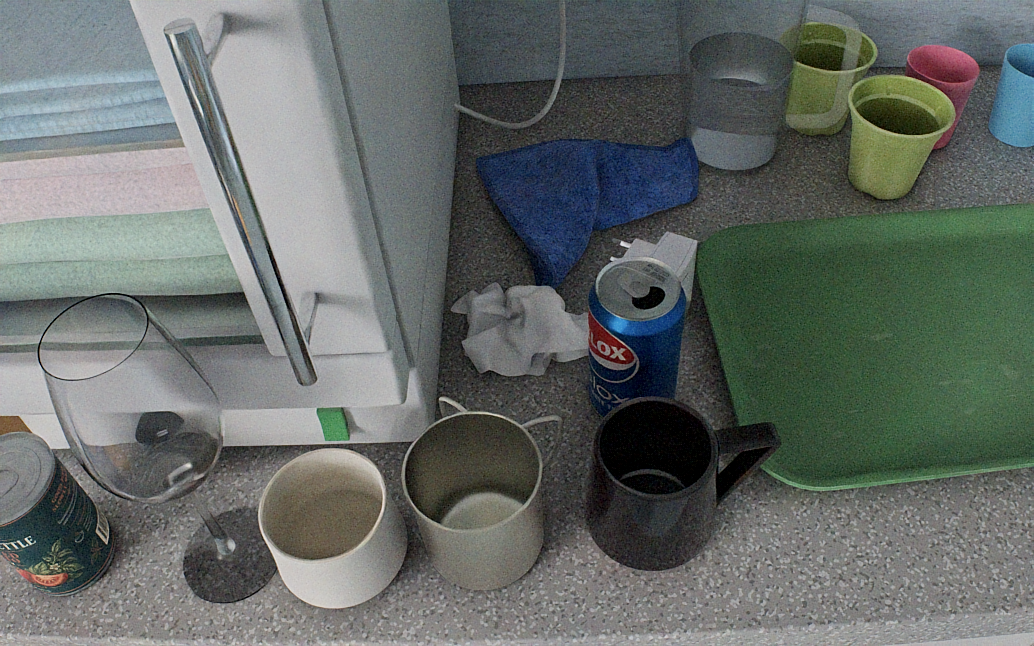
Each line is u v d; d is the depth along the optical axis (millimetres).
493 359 654
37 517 496
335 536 567
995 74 906
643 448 572
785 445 598
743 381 635
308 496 566
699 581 537
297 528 562
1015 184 778
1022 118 791
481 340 662
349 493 576
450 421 531
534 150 847
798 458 590
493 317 677
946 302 679
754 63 718
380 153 463
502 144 865
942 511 556
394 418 588
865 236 728
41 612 545
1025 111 784
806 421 610
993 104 823
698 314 693
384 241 470
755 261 725
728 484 541
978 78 902
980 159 806
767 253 729
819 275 709
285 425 594
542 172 813
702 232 758
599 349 568
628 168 769
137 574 562
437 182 690
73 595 553
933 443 589
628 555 526
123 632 534
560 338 655
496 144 866
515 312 672
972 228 728
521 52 922
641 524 499
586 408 636
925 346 649
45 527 504
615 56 925
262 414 585
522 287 682
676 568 544
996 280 691
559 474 599
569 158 778
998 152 812
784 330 670
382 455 619
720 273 717
